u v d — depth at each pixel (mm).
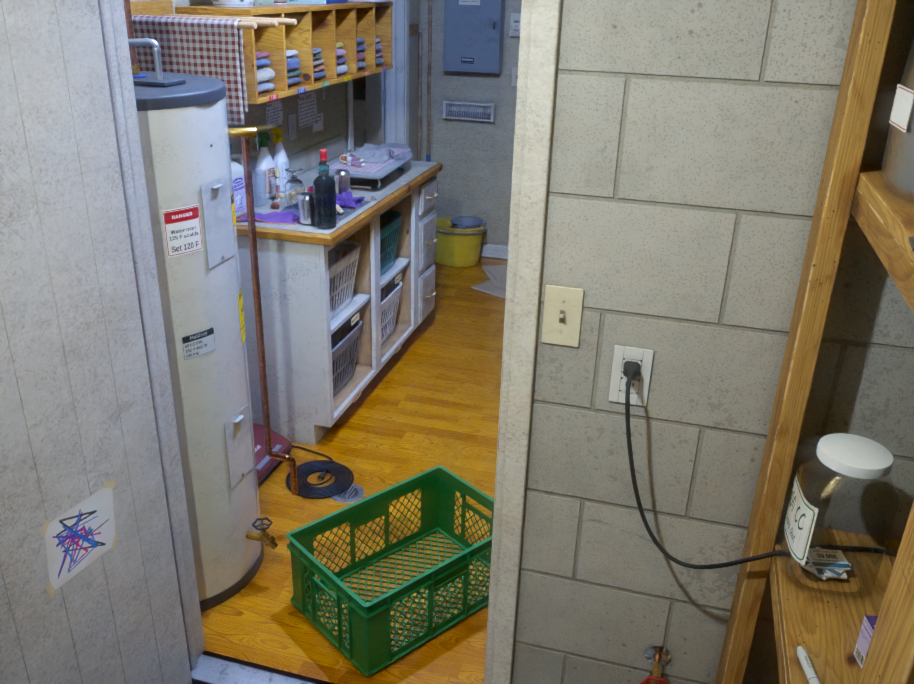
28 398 1483
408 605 2522
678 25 1269
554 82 1343
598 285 1467
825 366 1410
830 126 1264
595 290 1472
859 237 1315
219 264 2180
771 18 1230
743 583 1499
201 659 2296
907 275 871
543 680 1864
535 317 1510
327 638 2388
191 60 2445
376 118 5186
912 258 864
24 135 1391
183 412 2206
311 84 3245
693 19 1260
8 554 1487
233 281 2262
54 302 1514
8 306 1408
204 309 2156
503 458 1663
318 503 2996
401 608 2510
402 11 4925
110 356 1692
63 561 1634
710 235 1379
